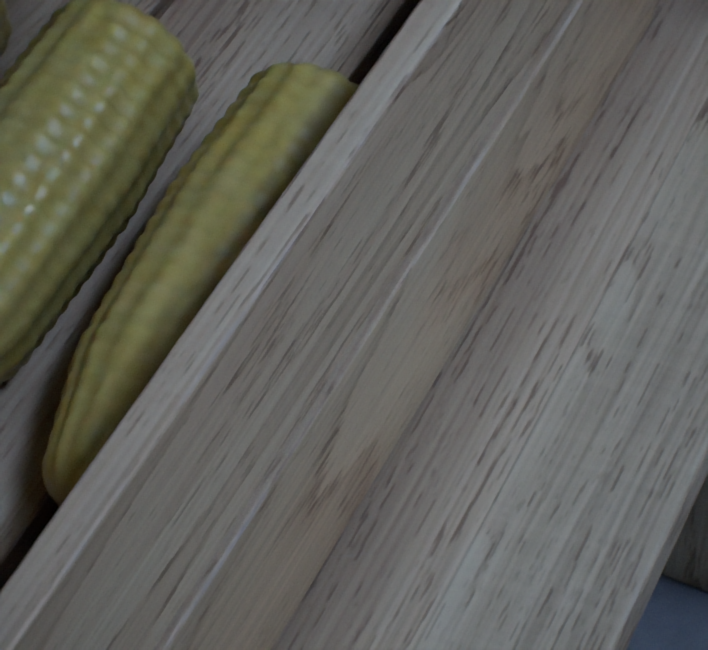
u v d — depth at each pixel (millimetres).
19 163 526
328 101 533
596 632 497
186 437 391
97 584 376
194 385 386
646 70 619
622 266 570
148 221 524
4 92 542
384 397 502
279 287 409
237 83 608
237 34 622
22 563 362
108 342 496
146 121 550
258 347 410
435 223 494
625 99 611
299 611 504
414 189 466
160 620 413
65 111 535
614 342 553
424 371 526
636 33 610
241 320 396
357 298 456
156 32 557
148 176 555
